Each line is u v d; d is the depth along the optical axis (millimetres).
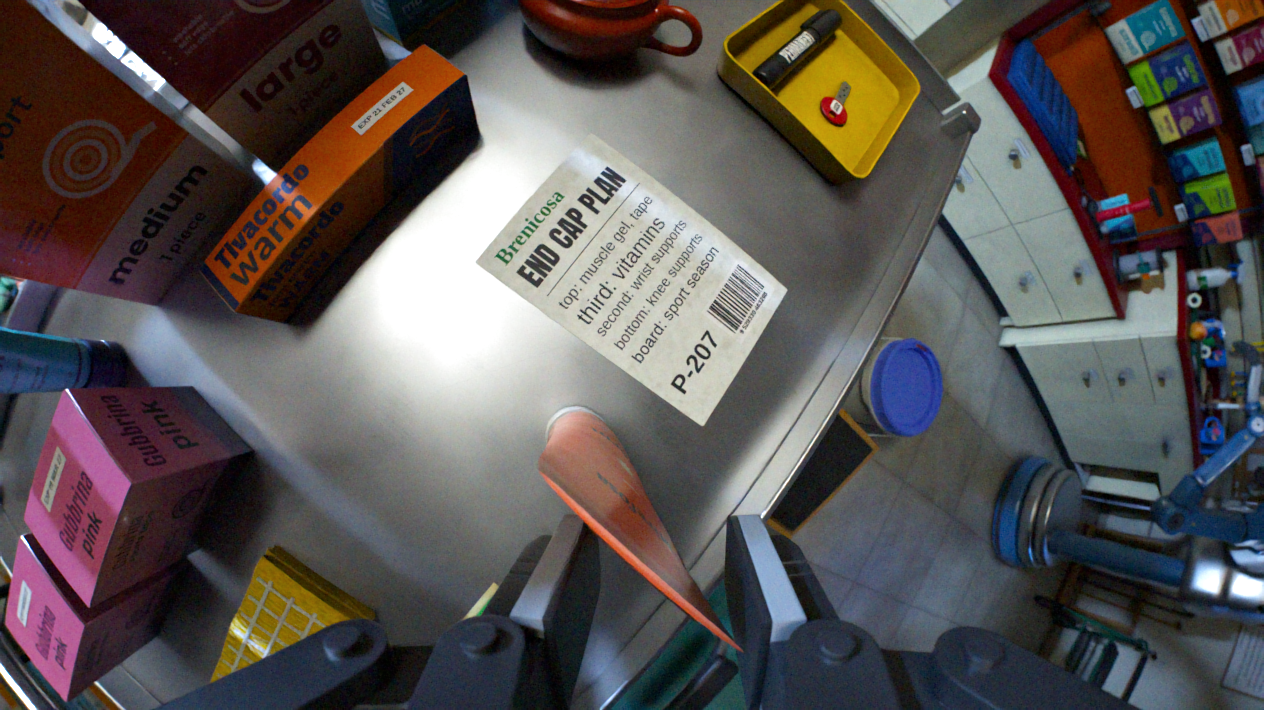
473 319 188
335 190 136
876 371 1069
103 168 75
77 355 99
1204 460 975
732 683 681
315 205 133
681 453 212
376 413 174
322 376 167
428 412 181
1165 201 835
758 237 231
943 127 290
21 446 96
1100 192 1007
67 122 51
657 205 214
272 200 128
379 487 172
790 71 243
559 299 199
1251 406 512
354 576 165
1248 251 610
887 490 1360
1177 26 394
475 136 191
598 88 210
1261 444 828
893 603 1366
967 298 1540
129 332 133
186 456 112
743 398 223
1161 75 511
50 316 110
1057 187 944
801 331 235
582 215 203
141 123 81
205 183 129
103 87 58
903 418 1090
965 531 1497
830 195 248
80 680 58
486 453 187
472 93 191
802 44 225
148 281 126
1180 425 945
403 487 176
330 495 165
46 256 66
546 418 195
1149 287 966
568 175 202
